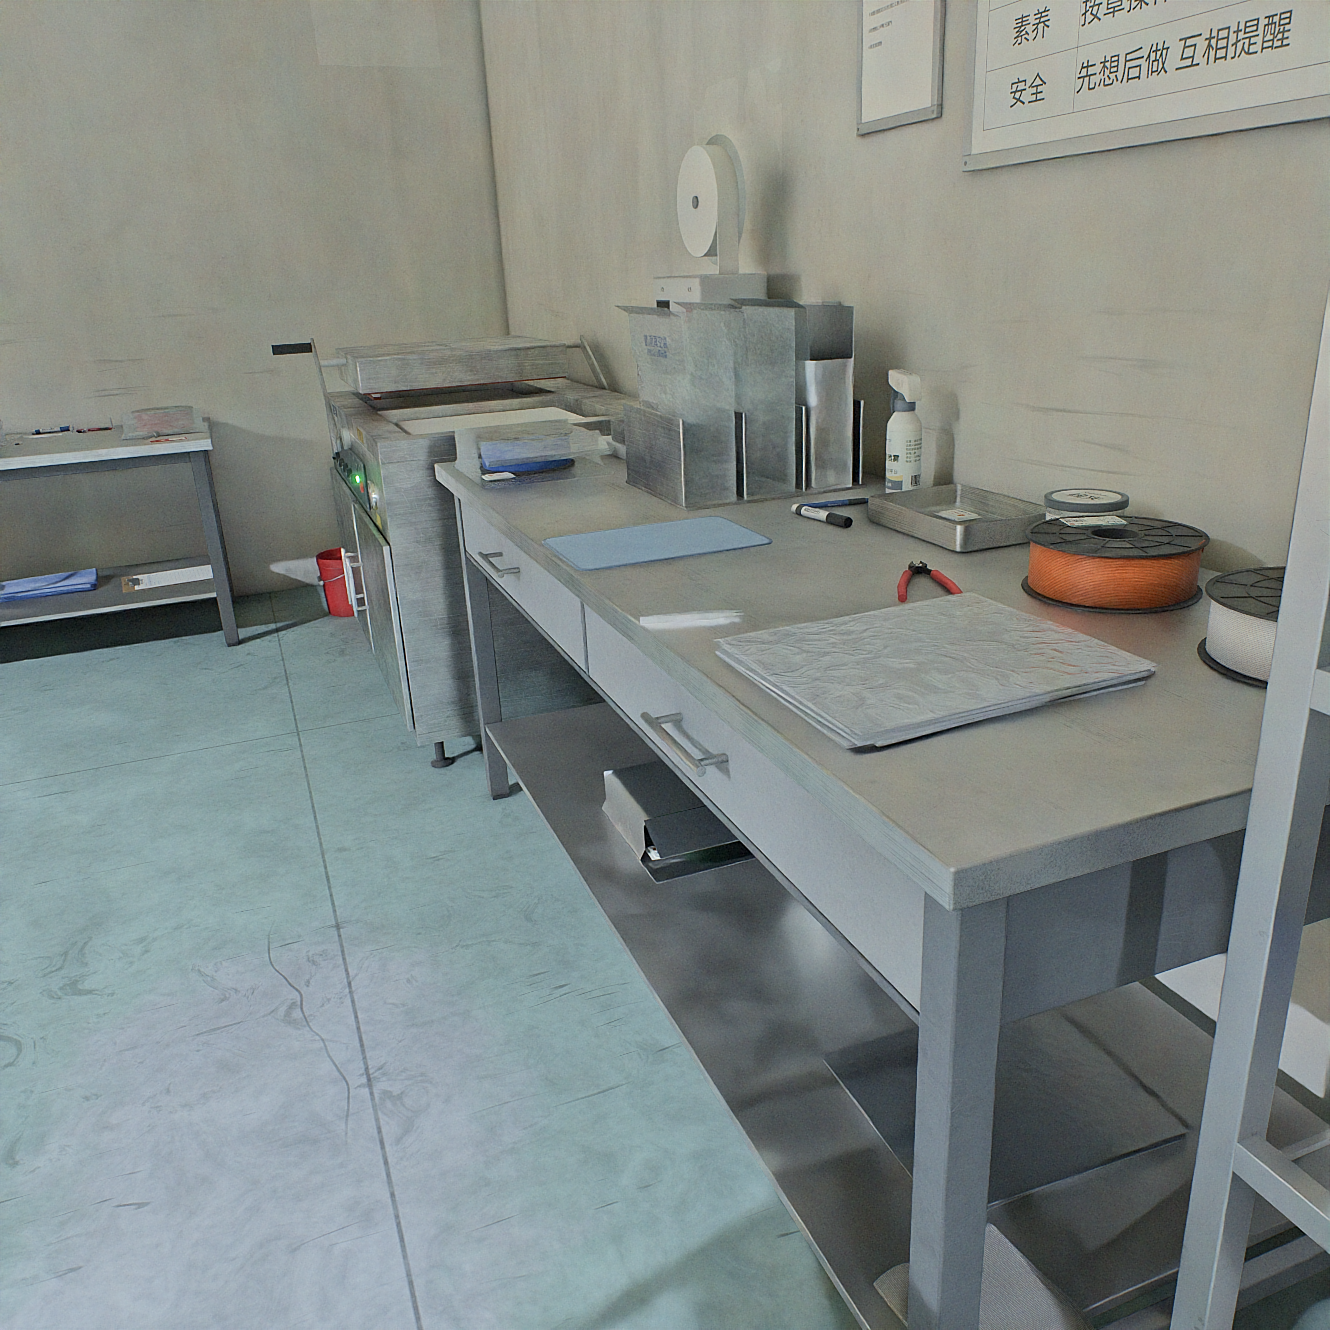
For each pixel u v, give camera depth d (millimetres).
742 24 2290
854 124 1972
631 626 1297
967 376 1792
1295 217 1212
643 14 2748
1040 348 1622
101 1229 1488
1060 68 1476
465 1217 1477
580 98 3274
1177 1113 1323
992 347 1722
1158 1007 1506
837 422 1904
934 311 1845
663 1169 1538
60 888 2345
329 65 4015
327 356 4313
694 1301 1341
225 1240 1461
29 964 2085
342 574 4055
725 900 1810
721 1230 1437
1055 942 856
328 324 4279
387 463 2504
